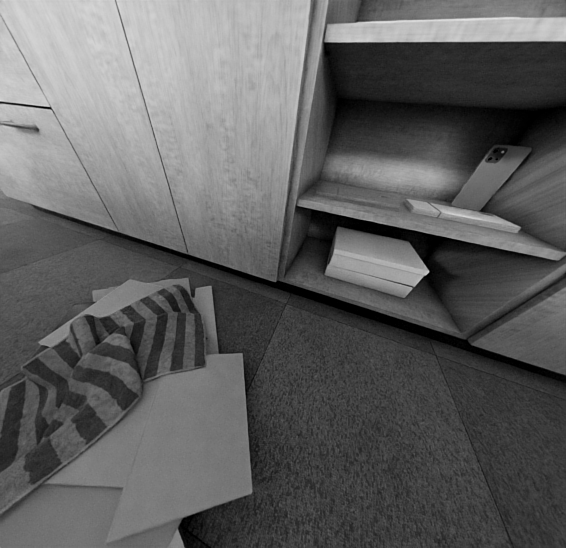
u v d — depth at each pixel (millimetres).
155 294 498
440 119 510
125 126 441
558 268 322
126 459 244
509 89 347
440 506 291
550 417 416
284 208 420
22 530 188
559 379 489
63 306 520
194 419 295
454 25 226
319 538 255
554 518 293
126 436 262
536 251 328
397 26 241
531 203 401
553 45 217
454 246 596
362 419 375
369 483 303
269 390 400
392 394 421
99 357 320
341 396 406
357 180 669
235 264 599
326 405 389
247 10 260
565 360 396
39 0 347
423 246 722
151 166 484
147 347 384
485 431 381
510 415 411
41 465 218
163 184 506
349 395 409
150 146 449
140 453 246
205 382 349
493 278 433
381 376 452
